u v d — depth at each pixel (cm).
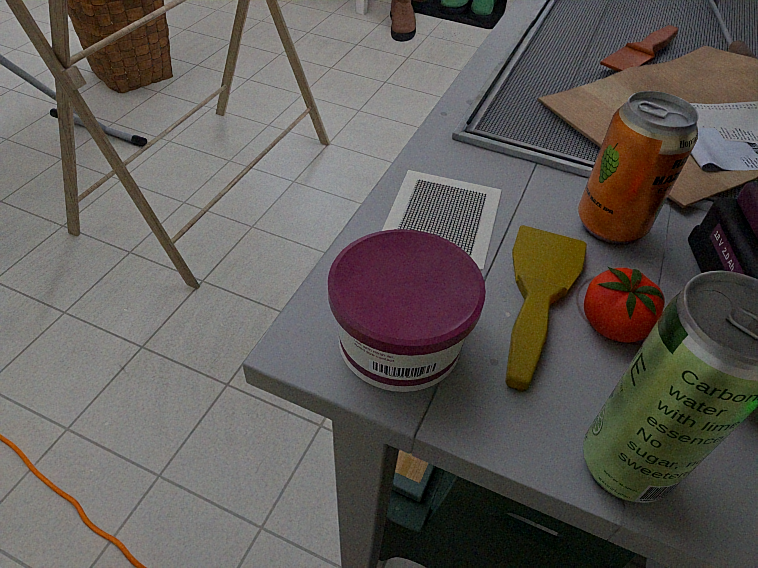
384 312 36.9
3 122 189.5
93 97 202.2
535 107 66.0
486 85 68.8
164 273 147.1
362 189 173.8
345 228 51.7
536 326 43.2
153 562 100.6
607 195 48.3
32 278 143.9
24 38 230.0
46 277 144.3
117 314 137.4
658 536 34.4
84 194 147.6
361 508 63.9
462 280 39.2
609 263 50.2
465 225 52.5
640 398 29.6
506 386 41.1
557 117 66.4
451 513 76.8
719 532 34.7
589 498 35.8
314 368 41.4
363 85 216.1
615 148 45.9
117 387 124.0
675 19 85.1
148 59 201.5
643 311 41.3
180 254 151.9
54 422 117.7
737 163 59.5
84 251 151.1
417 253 40.7
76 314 136.9
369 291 38.1
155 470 111.9
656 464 31.1
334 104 206.0
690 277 49.4
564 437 38.6
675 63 73.7
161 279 145.6
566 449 38.0
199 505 107.7
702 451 29.6
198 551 102.2
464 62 232.2
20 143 182.0
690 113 45.2
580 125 63.2
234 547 102.9
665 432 29.2
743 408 26.5
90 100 200.8
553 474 36.8
